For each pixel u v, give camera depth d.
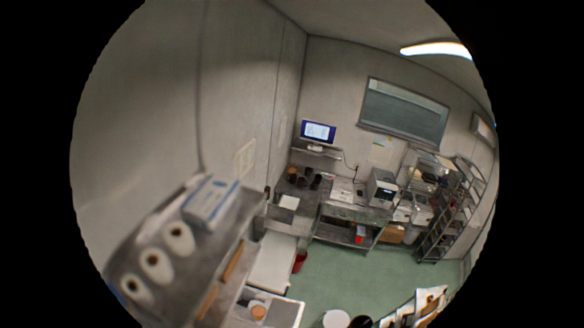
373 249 2.537
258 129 1.312
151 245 0.455
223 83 0.758
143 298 0.263
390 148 2.271
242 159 1.174
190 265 0.439
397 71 1.829
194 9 0.420
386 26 0.812
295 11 0.979
